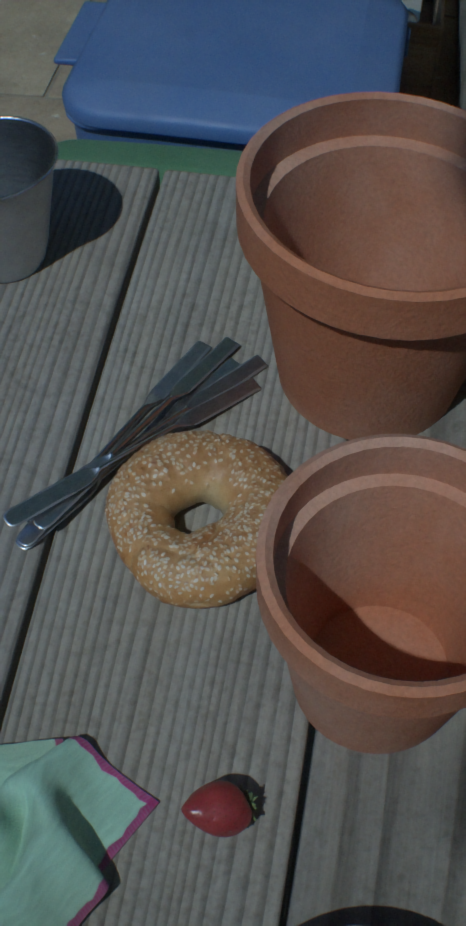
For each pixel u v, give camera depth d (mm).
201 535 505
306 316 490
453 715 452
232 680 492
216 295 620
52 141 582
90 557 525
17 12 2270
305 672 398
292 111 515
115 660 496
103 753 471
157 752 472
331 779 466
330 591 485
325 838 451
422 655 491
